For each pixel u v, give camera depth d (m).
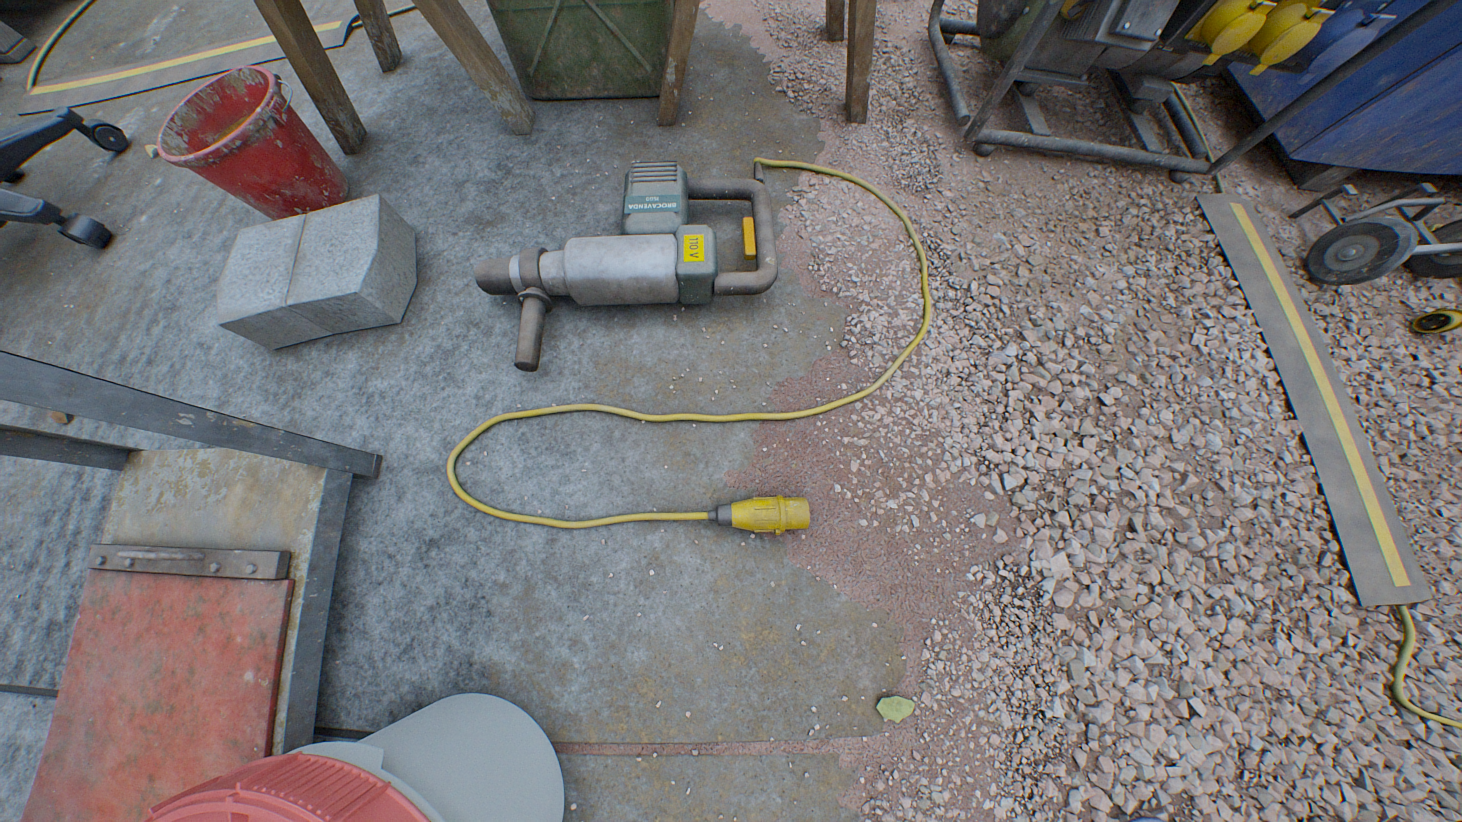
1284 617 0.456
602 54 0.634
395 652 0.461
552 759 0.418
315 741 0.432
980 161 0.669
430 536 0.500
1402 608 0.442
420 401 0.551
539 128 0.699
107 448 0.429
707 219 0.632
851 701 0.444
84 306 0.620
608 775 0.426
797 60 0.742
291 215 0.606
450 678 0.454
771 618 0.470
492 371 0.562
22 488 0.521
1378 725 0.413
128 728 0.351
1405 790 0.389
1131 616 0.467
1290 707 0.421
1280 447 0.525
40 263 0.657
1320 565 0.472
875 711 0.441
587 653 0.461
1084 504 0.506
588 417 0.542
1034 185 0.656
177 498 0.434
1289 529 0.488
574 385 0.555
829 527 0.496
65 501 0.514
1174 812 0.402
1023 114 0.650
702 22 0.788
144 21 0.918
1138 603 0.469
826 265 0.601
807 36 0.765
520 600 0.478
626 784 0.424
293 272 0.511
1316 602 0.458
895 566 0.482
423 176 0.672
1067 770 0.422
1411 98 0.483
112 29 0.916
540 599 0.478
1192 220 0.647
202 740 0.351
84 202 0.703
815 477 0.513
